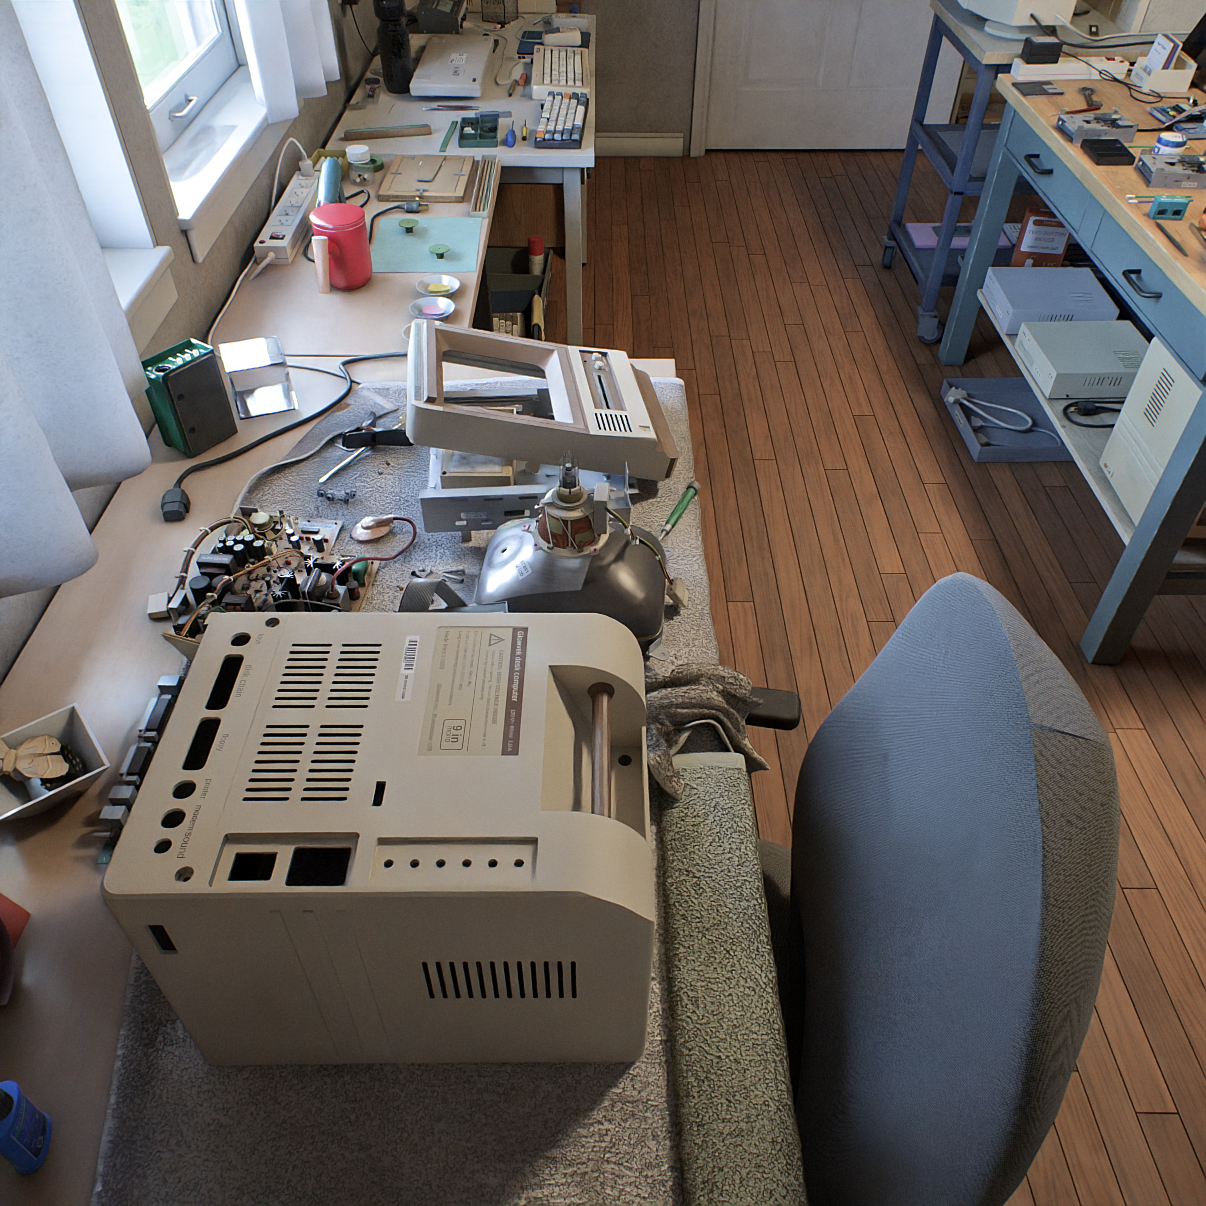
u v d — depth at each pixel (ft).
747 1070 2.430
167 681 3.317
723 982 2.592
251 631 2.475
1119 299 8.808
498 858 2.024
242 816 2.079
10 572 3.172
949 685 2.808
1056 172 7.383
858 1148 2.465
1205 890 5.595
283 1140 2.357
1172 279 5.725
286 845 2.052
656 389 4.782
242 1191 2.282
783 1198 2.242
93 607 3.684
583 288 10.904
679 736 3.171
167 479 4.259
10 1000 2.616
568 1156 2.334
